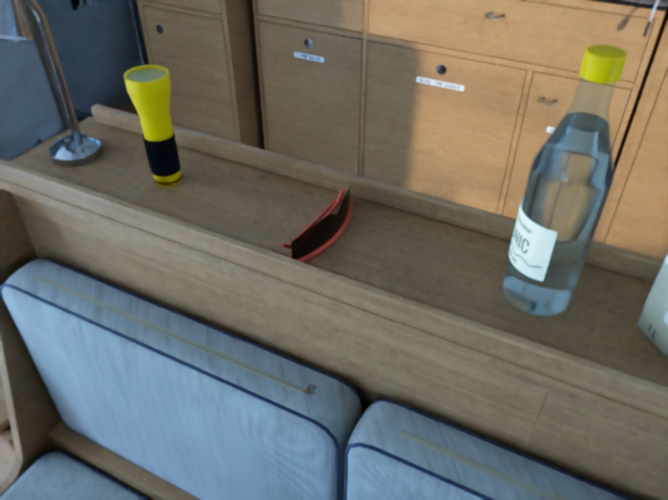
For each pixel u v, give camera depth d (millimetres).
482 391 627
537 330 602
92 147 848
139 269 803
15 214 863
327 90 2034
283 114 2181
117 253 806
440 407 675
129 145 884
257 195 785
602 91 1627
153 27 2092
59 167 837
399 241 711
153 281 804
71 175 822
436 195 2073
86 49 2305
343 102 2032
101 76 2353
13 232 869
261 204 769
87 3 2167
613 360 572
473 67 1755
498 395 620
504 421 638
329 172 777
